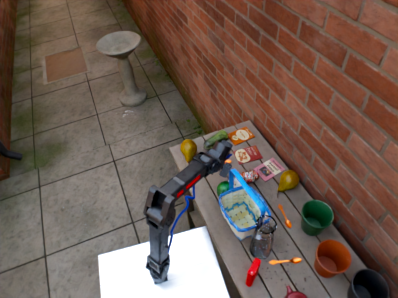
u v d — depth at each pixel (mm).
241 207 1244
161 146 2521
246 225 1188
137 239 1973
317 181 1206
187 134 2597
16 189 2298
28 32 4152
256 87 1429
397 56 692
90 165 2422
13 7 4580
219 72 1818
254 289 1024
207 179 1352
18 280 1816
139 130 2665
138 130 2665
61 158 2492
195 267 1172
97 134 2662
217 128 2230
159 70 3280
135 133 2642
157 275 1092
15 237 2019
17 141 2661
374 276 945
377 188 899
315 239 1132
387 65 727
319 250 1042
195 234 1266
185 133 2606
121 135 2635
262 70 1323
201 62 2062
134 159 2442
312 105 1072
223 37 1587
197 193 1305
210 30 1723
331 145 1045
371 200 939
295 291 961
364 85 817
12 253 1939
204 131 2601
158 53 3319
